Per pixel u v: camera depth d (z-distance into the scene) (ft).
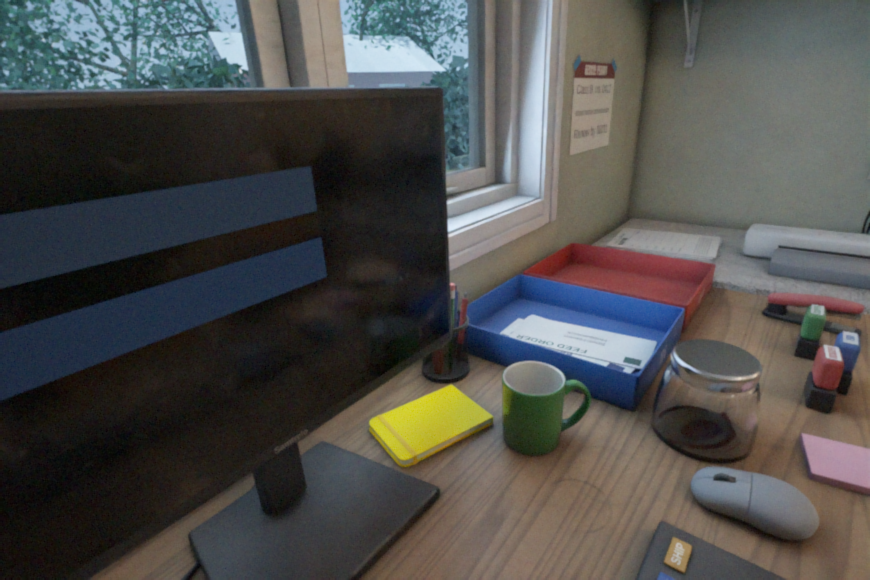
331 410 1.604
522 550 1.516
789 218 4.590
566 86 3.604
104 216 0.961
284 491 1.642
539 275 3.308
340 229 1.464
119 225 0.985
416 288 1.828
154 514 1.182
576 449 1.937
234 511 1.662
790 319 2.874
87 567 1.084
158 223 1.044
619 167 4.963
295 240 1.341
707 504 1.603
